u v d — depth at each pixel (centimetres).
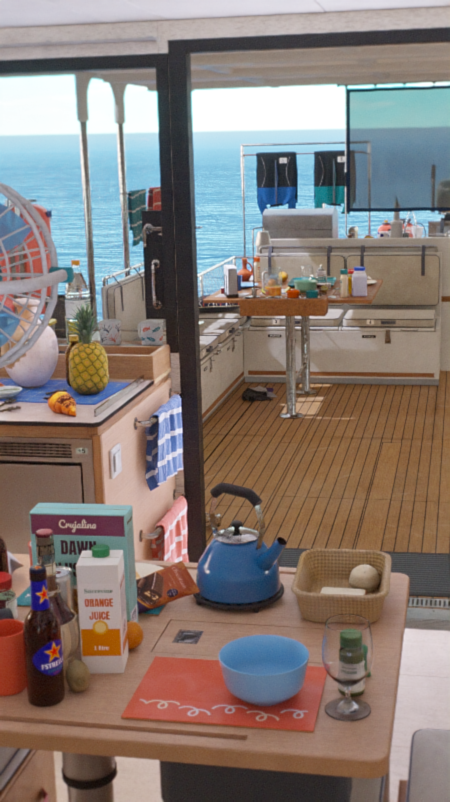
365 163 786.9
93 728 169.0
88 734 167.3
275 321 766.0
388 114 771.2
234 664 180.4
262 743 163.5
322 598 200.9
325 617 203.1
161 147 360.4
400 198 784.2
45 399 329.2
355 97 777.8
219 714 171.2
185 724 169.5
